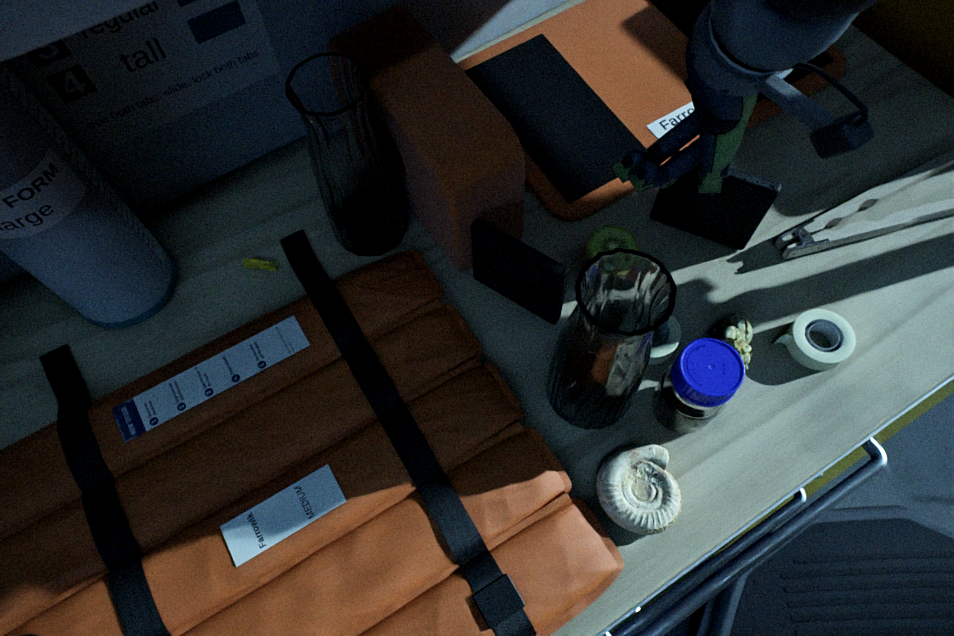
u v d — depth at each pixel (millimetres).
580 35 826
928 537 1185
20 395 666
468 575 558
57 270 587
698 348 551
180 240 736
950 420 1534
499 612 542
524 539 570
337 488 590
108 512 589
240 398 634
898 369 645
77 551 580
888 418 627
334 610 551
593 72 801
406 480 595
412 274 687
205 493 597
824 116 395
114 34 582
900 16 899
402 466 597
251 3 628
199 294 707
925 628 1127
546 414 638
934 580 1156
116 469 613
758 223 659
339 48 644
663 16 834
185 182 746
